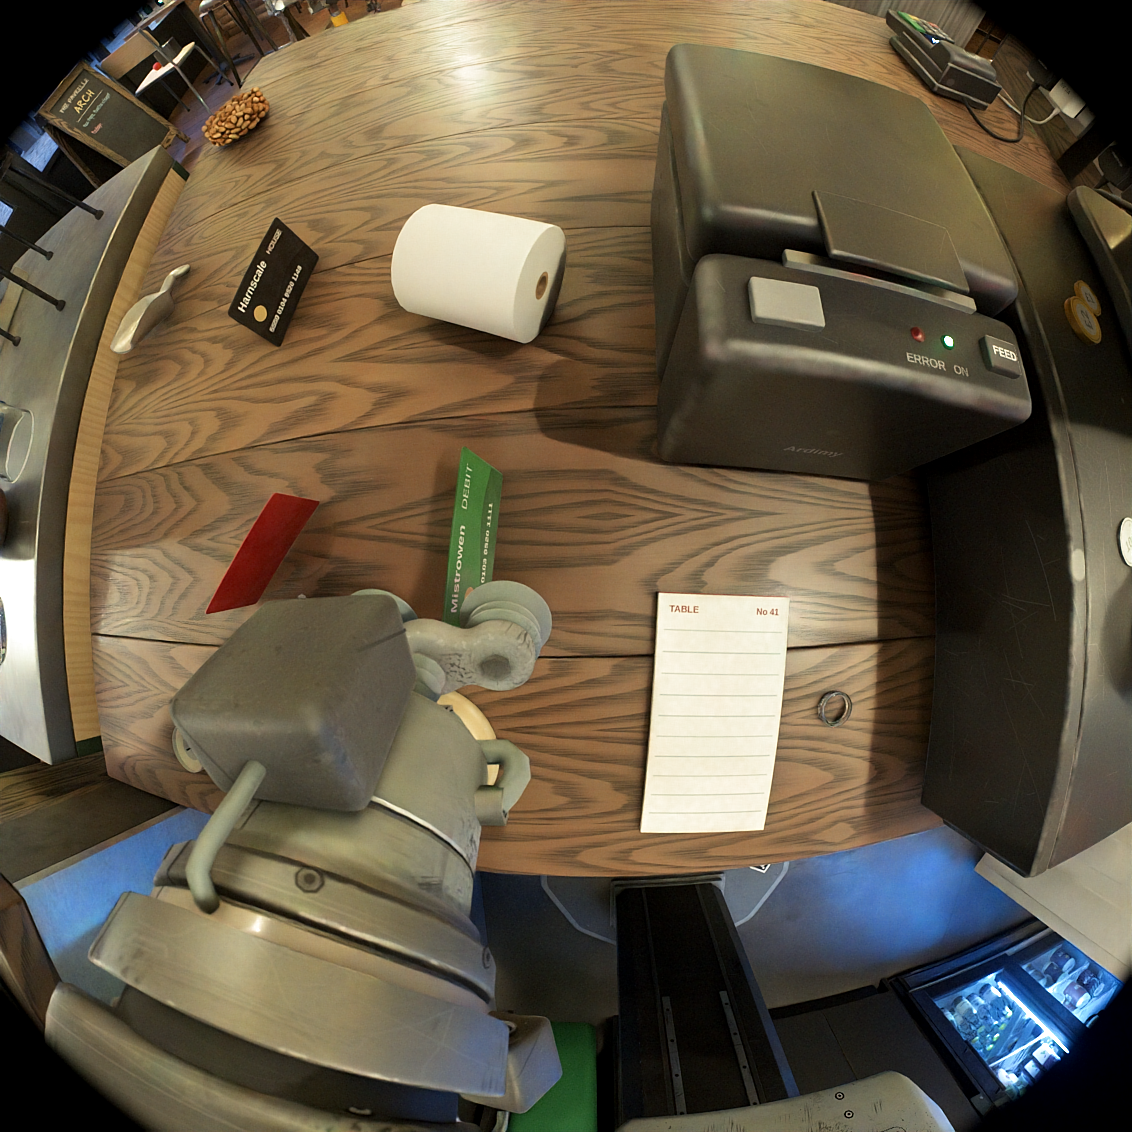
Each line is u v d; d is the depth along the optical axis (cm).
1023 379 10.9
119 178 28.0
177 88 144.1
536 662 24.6
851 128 11.0
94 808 21.9
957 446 15.1
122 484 28.3
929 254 10.2
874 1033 70.8
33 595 24.7
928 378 11.4
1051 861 11.1
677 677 23.3
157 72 101.0
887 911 97.0
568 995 104.3
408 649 8.4
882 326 11.5
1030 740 13.5
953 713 19.6
